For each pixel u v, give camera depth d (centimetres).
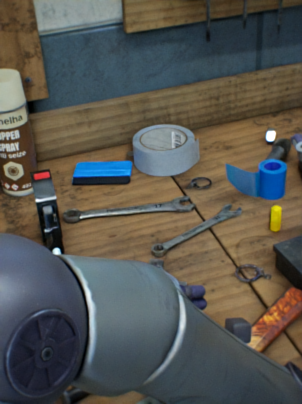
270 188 98.0
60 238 84.2
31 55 103.1
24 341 27.0
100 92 113.1
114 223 96.3
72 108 111.0
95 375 31.5
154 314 34.0
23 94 97.6
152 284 35.3
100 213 97.5
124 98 113.4
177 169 106.8
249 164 108.8
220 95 118.7
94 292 31.6
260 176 98.3
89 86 111.7
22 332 26.9
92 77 111.0
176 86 116.6
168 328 34.6
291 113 124.4
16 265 28.4
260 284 82.8
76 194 103.8
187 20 109.0
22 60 103.0
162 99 115.0
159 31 110.7
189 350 36.6
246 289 82.1
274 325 73.6
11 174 101.9
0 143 98.8
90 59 109.1
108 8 105.5
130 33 109.1
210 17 110.2
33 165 103.1
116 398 68.6
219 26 114.1
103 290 32.2
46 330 27.9
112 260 35.9
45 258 29.9
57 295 28.8
